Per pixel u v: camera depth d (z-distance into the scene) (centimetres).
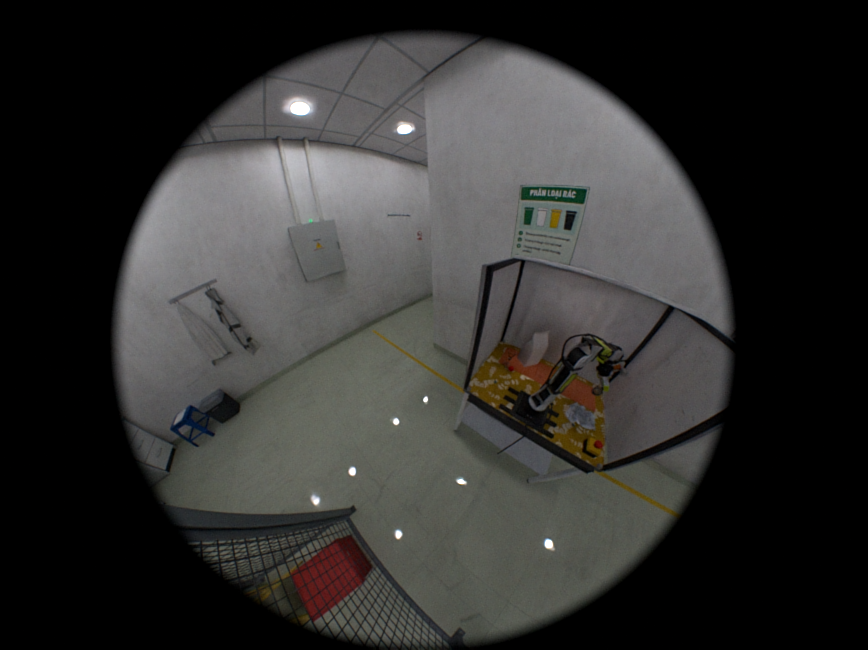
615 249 49.1
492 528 65.7
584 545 39.6
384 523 72.8
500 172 68.3
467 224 106.2
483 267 44.7
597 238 53.6
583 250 62.4
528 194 66.4
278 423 131.4
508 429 106.4
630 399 42.4
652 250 34.8
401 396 165.4
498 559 49.2
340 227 174.5
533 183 60.8
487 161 68.2
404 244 265.9
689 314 20.2
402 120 90.3
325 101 49.7
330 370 200.5
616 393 54.8
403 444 123.2
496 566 46.0
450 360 206.4
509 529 63.0
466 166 78.2
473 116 52.0
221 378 122.1
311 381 184.1
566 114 26.8
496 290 62.4
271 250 126.9
